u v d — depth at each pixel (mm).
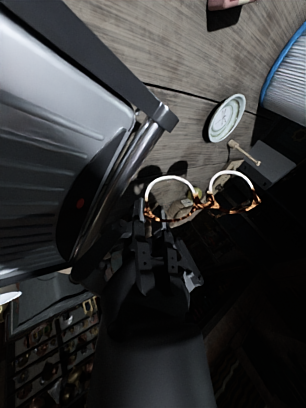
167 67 132
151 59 119
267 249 2702
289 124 1896
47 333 2534
